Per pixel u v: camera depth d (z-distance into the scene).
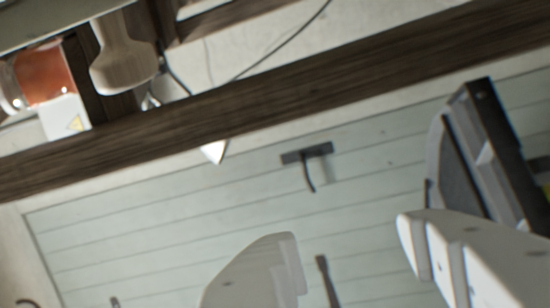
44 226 2.338
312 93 0.558
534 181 1.124
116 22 0.234
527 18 0.504
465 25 0.513
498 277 0.079
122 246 2.297
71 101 1.988
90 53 0.631
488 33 0.513
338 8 1.817
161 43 1.153
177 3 1.764
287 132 1.973
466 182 1.503
